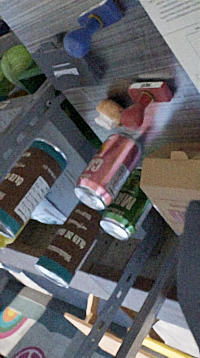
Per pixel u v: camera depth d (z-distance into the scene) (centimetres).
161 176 62.4
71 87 66.8
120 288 91.2
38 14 60.2
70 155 85.9
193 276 7.7
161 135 67.1
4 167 73.2
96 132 77.1
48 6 57.8
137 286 97.4
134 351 78.4
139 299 102.5
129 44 55.2
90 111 72.7
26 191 81.7
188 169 59.5
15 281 973.1
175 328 533.5
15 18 63.8
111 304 89.7
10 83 148.5
